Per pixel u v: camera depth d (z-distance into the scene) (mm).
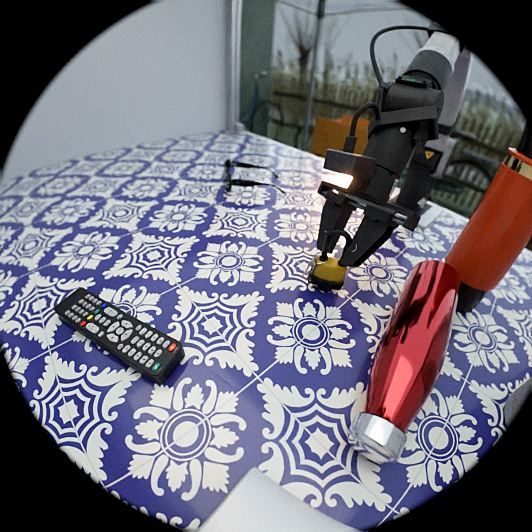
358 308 361
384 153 292
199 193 604
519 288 421
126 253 415
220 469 202
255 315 338
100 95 715
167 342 273
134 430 218
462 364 297
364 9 1514
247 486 139
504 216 269
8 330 274
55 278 356
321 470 207
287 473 204
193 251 433
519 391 231
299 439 227
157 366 250
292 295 371
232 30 842
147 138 901
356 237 324
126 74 733
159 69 794
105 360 269
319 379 276
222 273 396
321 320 340
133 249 425
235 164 681
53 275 361
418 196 574
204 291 364
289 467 208
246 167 690
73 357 266
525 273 459
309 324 334
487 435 225
